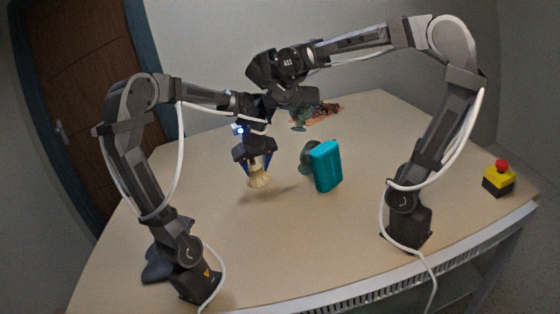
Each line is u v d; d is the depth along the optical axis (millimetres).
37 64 1135
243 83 1410
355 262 493
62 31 1095
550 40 901
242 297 476
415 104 1597
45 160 1391
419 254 448
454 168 659
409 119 995
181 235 422
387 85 1516
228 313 449
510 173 491
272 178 842
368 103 1246
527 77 1265
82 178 1586
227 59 1336
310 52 415
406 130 920
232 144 1165
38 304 947
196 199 832
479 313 805
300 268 514
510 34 1276
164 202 325
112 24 1174
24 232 1060
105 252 669
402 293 838
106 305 483
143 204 382
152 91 357
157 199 396
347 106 1266
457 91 300
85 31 1146
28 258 1023
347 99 1361
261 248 587
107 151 354
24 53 1009
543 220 1023
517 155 1594
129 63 1308
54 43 1113
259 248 589
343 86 1490
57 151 1387
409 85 1531
